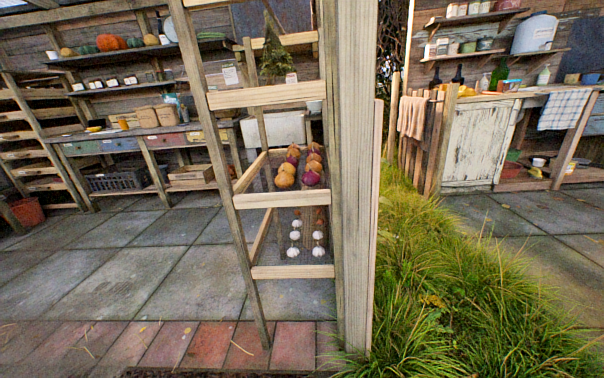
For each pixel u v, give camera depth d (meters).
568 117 1.593
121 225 2.073
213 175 2.392
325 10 0.446
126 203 2.546
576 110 1.568
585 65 1.985
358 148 0.500
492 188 1.990
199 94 0.529
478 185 1.937
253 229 1.798
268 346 0.931
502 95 1.614
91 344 1.035
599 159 1.958
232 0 0.456
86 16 2.046
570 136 1.753
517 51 1.850
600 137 1.941
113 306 1.226
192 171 2.507
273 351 0.933
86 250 1.752
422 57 2.045
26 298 1.344
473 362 0.781
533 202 1.768
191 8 0.473
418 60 2.057
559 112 1.583
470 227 1.558
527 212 1.647
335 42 0.468
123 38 2.204
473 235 1.478
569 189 1.901
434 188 1.769
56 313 1.219
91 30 2.193
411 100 1.893
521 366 0.768
